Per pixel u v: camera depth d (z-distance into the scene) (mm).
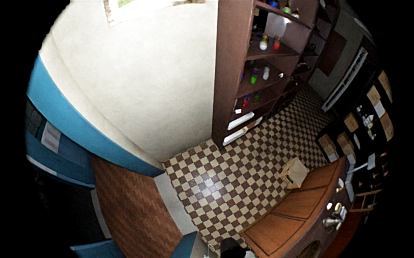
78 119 294
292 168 1201
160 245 868
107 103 503
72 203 748
